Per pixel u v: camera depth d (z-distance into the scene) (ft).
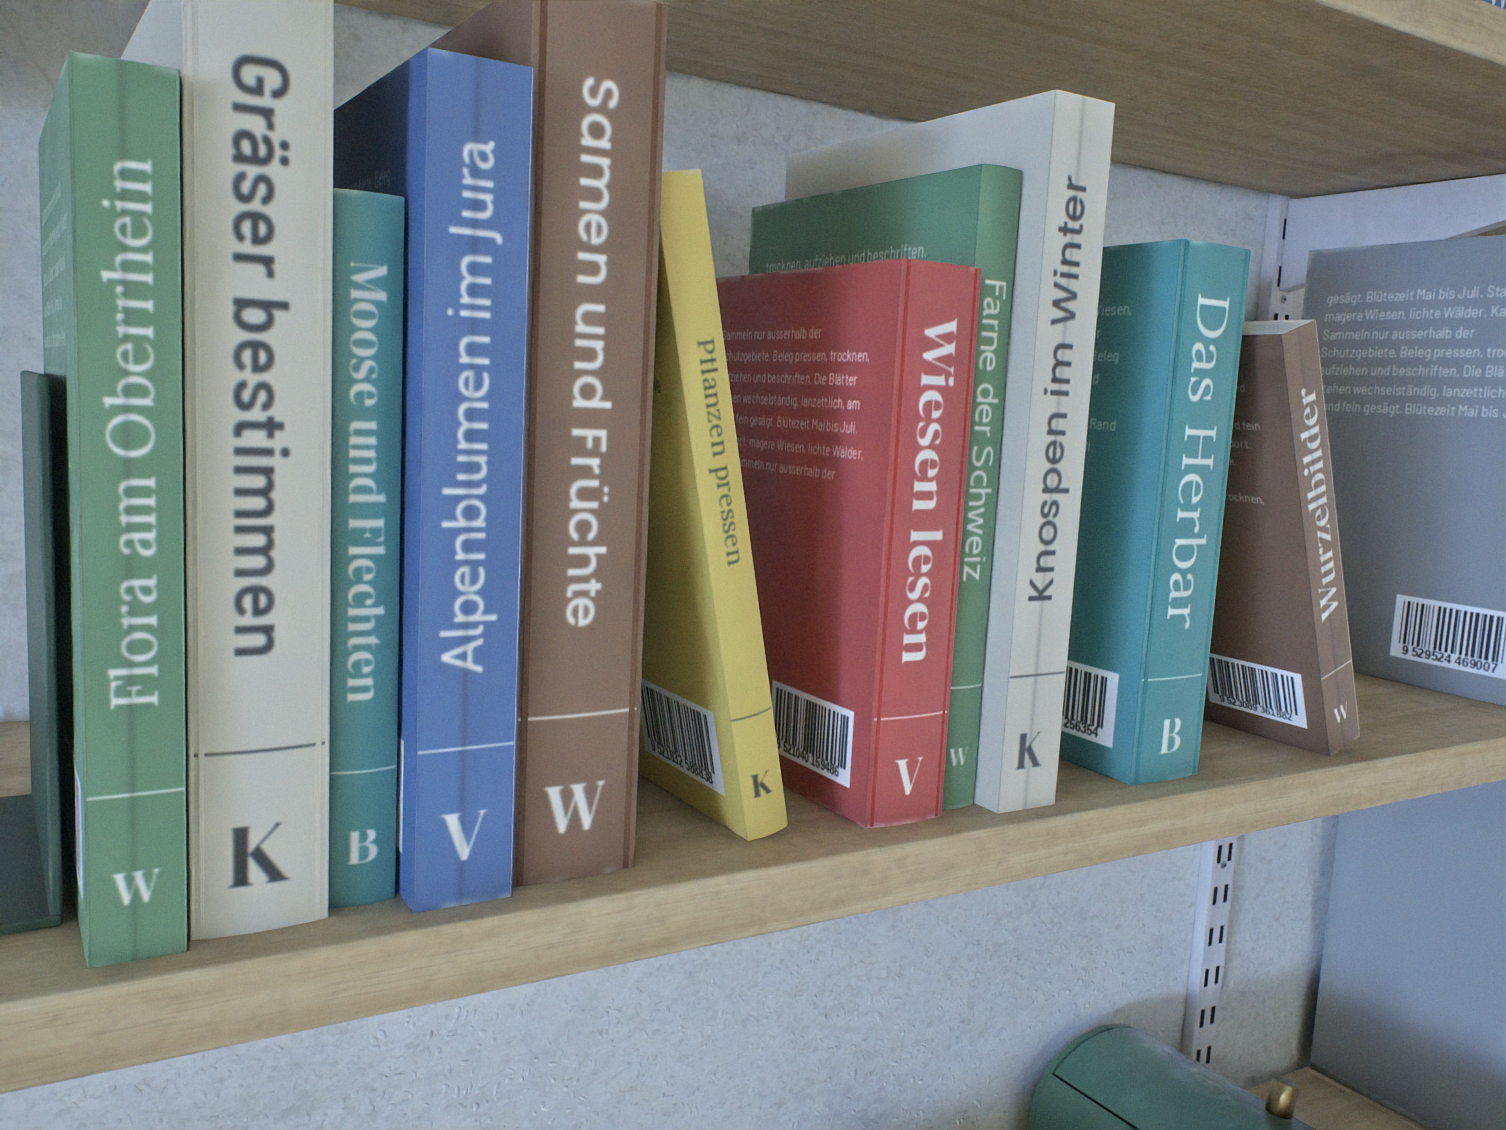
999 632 1.485
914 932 2.626
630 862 1.264
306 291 1.025
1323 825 3.339
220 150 0.978
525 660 1.172
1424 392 2.346
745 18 1.718
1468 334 2.274
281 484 1.035
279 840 1.075
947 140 1.539
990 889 2.725
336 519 1.085
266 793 1.063
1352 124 2.136
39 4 1.608
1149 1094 2.614
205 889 1.052
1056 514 1.476
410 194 1.080
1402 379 2.381
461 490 1.098
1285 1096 2.523
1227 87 1.942
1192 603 1.646
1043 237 1.407
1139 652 1.620
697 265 1.224
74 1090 1.814
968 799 1.516
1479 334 2.257
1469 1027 3.009
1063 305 1.435
